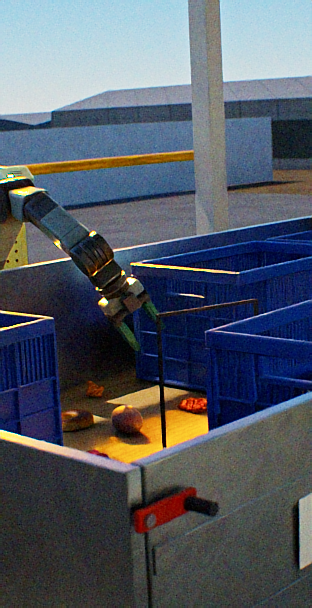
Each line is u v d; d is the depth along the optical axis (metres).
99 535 1.071
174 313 1.920
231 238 3.081
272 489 1.215
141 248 2.801
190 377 2.566
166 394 2.546
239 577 1.183
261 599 1.220
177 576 1.100
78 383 2.672
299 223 3.331
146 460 1.060
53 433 1.995
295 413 1.236
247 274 2.418
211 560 1.141
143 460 1.061
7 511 1.170
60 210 2.316
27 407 1.936
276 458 1.215
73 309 2.636
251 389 1.738
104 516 1.060
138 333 2.652
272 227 3.226
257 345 1.715
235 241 3.097
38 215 2.324
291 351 1.674
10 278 2.476
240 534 1.177
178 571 1.101
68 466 1.085
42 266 2.547
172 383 2.599
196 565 1.123
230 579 1.171
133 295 2.257
